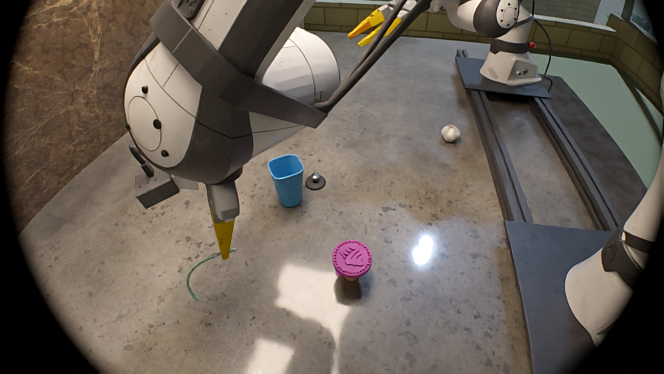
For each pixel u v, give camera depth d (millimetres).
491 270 490
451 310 438
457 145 781
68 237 535
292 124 221
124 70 805
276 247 537
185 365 371
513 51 932
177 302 448
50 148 610
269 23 128
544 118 834
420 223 578
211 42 137
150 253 520
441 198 630
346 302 455
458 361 377
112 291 453
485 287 466
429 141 796
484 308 437
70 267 480
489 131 763
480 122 841
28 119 545
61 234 539
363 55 248
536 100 902
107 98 761
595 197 563
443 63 1244
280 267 505
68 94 644
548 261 448
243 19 127
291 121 207
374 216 593
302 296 463
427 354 388
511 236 493
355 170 705
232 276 489
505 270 488
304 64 223
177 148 158
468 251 524
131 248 526
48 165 608
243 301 454
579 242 472
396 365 378
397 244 540
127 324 410
